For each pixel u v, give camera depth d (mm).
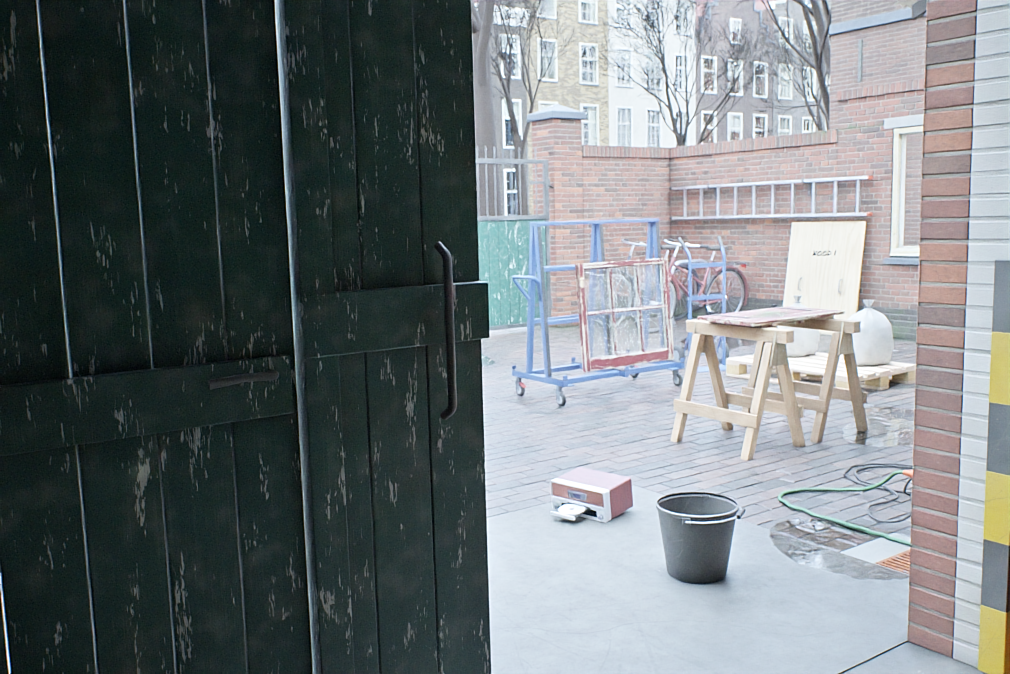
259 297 1697
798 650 2867
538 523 4118
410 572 1935
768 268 10917
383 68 1796
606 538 3904
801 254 10388
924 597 2843
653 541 3853
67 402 1506
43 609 1536
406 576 1930
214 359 1660
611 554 3719
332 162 1754
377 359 1846
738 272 11055
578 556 3706
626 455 5236
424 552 1950
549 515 4224
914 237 13213
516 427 6014
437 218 1895
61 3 1470
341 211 1773
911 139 13108
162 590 1645
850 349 5481
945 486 2753
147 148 1563
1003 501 2606
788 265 10526
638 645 2928
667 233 12164
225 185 1643
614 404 6655
